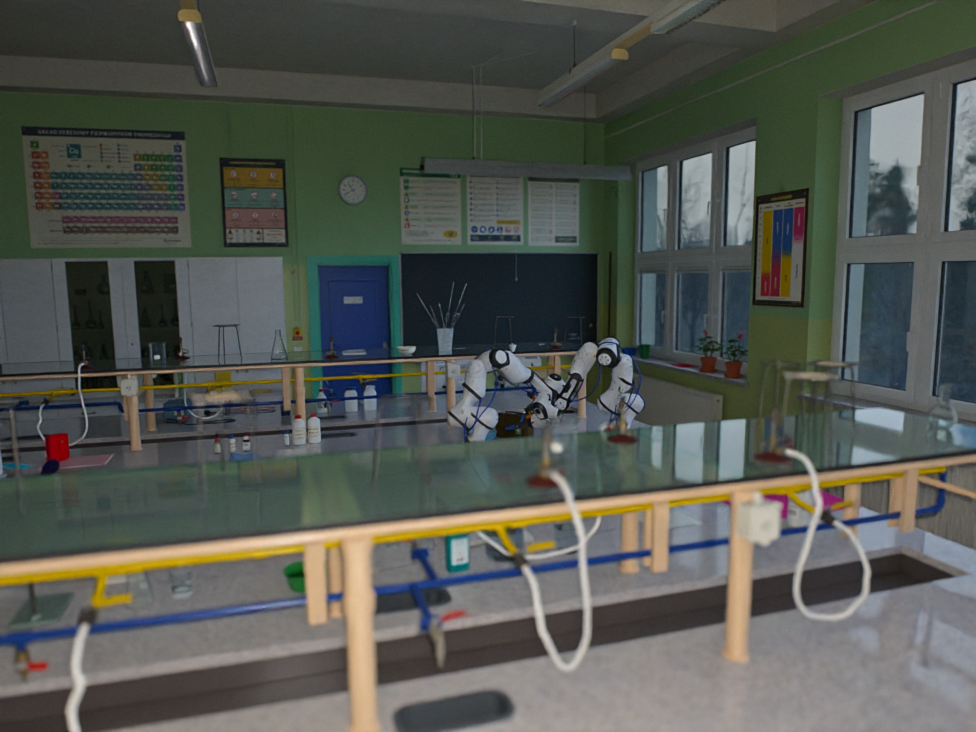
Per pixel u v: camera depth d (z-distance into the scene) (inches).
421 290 301.76
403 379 305.28
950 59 159.43
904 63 166.94
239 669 71.97
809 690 63.81
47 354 250.00
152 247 268.79
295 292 287.03
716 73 237.68
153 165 264.83
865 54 177.85
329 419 191.00
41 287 246.70
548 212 315.22
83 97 255.12
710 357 252.93
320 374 294.30
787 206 208.36
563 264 319.86
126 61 249.77
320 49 241.71
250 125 273.70
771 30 196.27
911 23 164.29
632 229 313.40
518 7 178.43
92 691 67.85
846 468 70.92
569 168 278.42
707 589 88.56
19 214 253.77
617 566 92.41
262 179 277.39
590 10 180.75
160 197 267.00
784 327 212.82
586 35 230.60
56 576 60.36
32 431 178.62
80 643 52.33
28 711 66.28
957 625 74.98
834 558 94.37
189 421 190.09
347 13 208.87
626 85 279.79
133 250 266.91
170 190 267.74
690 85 252.61
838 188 200.28
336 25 218.77
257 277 268.43
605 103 297.76
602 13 182.88
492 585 87.12
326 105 279.01
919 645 71.11
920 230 174.35
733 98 229.85
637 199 308.84
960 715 59.41
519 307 316.14
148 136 263.01
